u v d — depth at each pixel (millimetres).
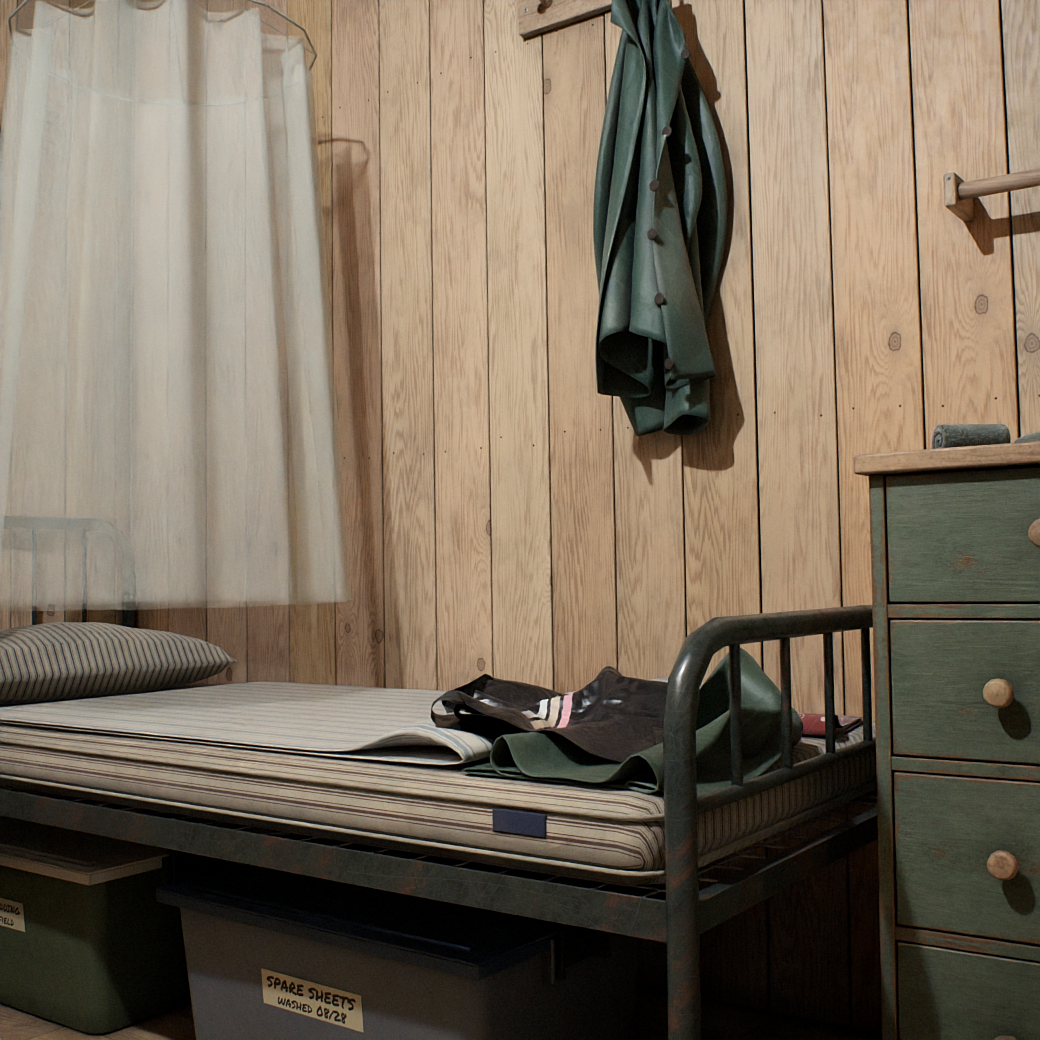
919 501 1410
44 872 1910
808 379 1953
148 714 1928
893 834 1419
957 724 1377
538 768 1351
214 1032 1705
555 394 2245
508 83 2330
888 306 1878
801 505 1954
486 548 2329
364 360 2532
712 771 1347
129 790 1683
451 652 2373
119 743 1722
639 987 2092
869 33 1906
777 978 1954
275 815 1511
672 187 1955
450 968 1410
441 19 2434
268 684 2474
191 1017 1973
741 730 1267
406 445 2457
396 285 2485
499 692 1614
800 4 1977
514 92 2320
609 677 1598
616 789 1268
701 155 2026
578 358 2217
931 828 1390
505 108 2332
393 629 2464
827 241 1940
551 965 1504
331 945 1550
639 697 1547
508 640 2293
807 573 1945
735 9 2046
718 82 2062
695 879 1152
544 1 2239
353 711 1943
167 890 1733
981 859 1356
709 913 1201
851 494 1905
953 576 1384
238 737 1649
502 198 2330
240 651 2734
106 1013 1894
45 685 2217
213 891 1705
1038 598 1329
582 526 2202
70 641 2282
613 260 1964
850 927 1885
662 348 2025
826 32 1949
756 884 1290
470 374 2364
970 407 1800
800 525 1954
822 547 1931
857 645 1893
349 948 1509
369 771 1438
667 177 1952
